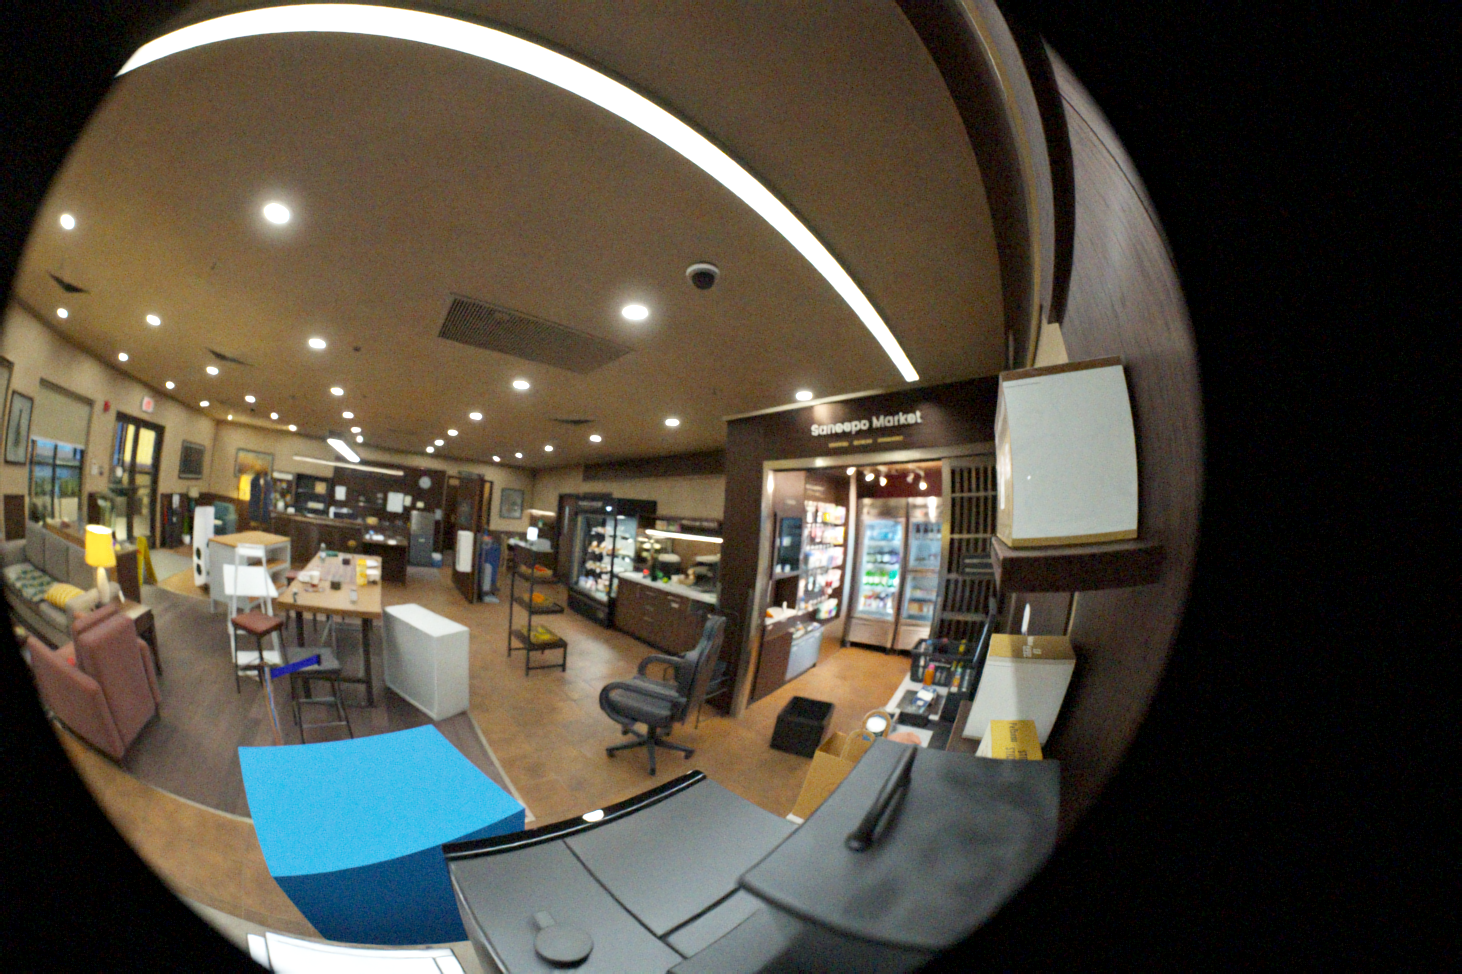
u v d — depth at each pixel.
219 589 2.592
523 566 3.960
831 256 1.001
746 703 2.760
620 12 0.373
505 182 0.920
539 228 1.144
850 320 1.433
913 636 3.279
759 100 0.548
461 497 7.023
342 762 0.632
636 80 0.557
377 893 0.296
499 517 9.506
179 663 1.371
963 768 0.109
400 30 0.332
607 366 2.409
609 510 5.535
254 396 3.666
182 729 0.806
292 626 3.100
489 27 0.379
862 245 0.946
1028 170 0.155
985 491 1.544
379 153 0.730
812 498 3.945
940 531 3.422
